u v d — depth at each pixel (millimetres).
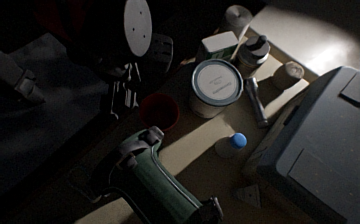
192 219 309
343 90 466
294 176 389
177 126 584
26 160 552
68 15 169
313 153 410
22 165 547
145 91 1555
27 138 572
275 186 427
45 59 662
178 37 1762
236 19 596
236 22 592
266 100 638
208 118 594
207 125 593
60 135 582
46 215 482
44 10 174
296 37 752
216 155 564
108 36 191
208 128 590
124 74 298
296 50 731
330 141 422
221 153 542
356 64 723
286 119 484
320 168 399
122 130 567
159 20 1805
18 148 561
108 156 337
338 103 456
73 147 1366
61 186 506
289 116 487
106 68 268
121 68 288
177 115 498
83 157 534
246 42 570
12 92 496
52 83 635
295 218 524
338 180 394
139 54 215
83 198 500
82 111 612
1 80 446
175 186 327
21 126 582
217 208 309
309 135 423
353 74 485
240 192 475
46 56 667
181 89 628
